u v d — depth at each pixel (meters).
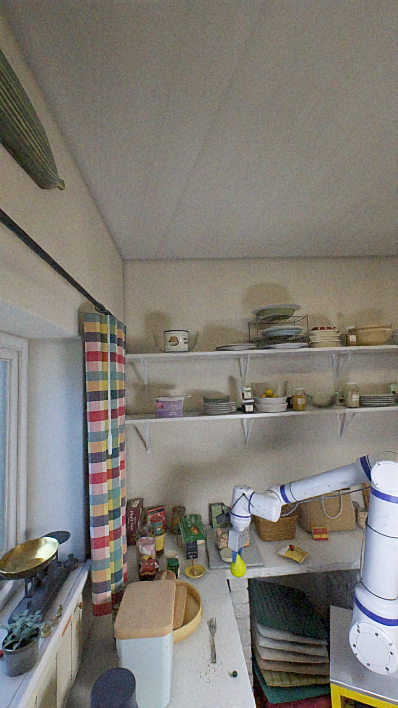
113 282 1.984
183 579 1.602
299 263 2.441
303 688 1.634
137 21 0.809
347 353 2.380
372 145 1.283
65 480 1.265
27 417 1.279
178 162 1.334
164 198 1.589
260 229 1.961
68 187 1.208
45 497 1.253
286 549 1.762
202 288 2.369
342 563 1.699
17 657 0.757
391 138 1.249
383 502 1.090
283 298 2.404
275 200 1.649
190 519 1.930
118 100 1.031
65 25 0.811
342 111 1.112
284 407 1.994
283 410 1.998
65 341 1.319
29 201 0.880
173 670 1.097
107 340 1.252
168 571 1.437
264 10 0.797
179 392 2.280
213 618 1.330
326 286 2.437
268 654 1.659
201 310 2.352
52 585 1.046
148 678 0.971
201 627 1.284
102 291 1.688
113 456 1.255
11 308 0.801
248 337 2.355
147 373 2.275
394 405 2.104
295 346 1.993
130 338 2.295
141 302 2.327
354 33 0.860
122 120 1.110
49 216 1.016
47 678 0.844
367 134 1.223
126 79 0.962
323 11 0.805
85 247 1.404
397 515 1.072
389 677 1.161
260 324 2.372
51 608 0.987
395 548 1.073
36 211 0.922
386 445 2.344
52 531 1.243
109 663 1.136
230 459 2.257
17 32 0.823
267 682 1.617
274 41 0.871
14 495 1.184
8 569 0.942
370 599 1.097
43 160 0.926
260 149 1.279
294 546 1.783
